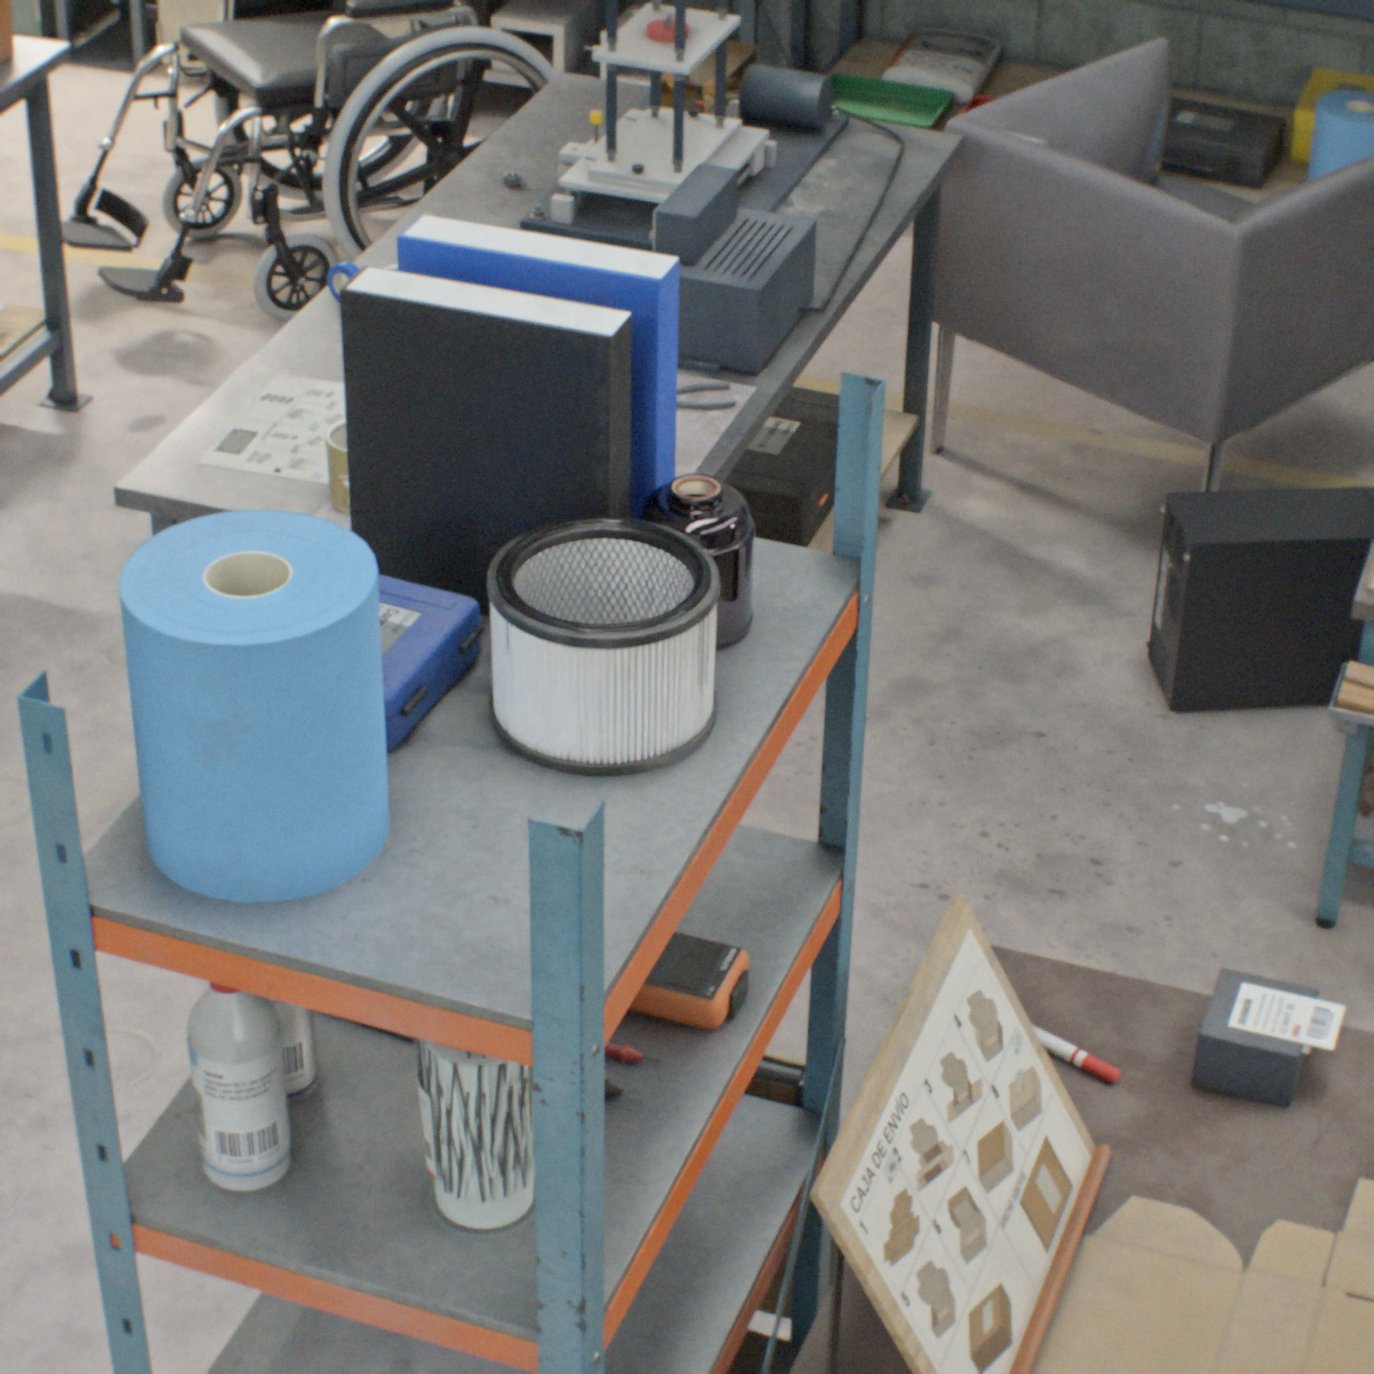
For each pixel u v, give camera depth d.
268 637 2.082
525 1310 2.290
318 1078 2.510
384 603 2.450
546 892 2.020
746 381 4.536
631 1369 2.693
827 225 5.022
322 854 2.195
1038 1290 2.835
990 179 5.489
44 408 6.028
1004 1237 2.804
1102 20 7.066
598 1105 2.150
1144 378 5.401
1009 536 5.651
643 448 2.527
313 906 2.197
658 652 2.297
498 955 2.153
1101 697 5.191
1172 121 6.648
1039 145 5.436
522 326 2.370
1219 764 5.024
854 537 2.623
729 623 2.494
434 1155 2.327
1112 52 7.101
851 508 2.608
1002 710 5.152
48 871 2.186
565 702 2.316
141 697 2.145
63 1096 4.266
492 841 2.269
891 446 5.528
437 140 6.296
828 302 4.772
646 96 5.443
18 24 7.619
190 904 2.196
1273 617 5.058
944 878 4.746
